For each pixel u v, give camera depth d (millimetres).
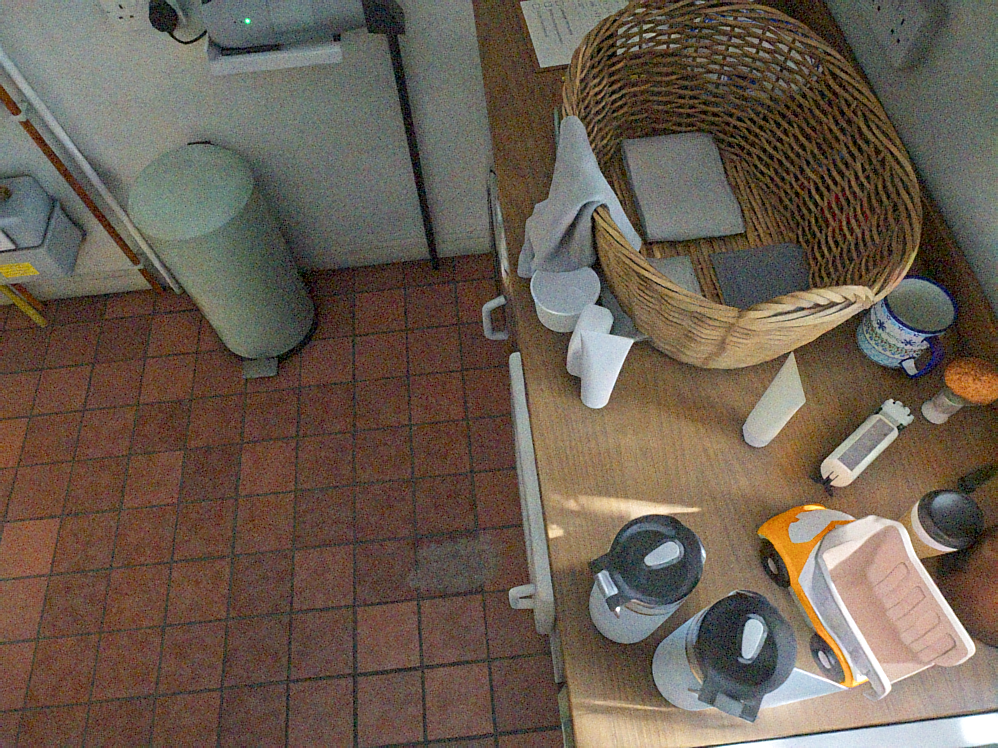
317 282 2188
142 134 1683
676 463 879
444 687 1608
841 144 927
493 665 1627
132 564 1775
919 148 1018
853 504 844
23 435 1966
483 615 1683
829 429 893
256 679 1631
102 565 1776
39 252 1745
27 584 1759
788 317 719
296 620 1693
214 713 1598
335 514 1820
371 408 1966
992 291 903
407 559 1756
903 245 778
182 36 1471
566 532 842
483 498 1826
